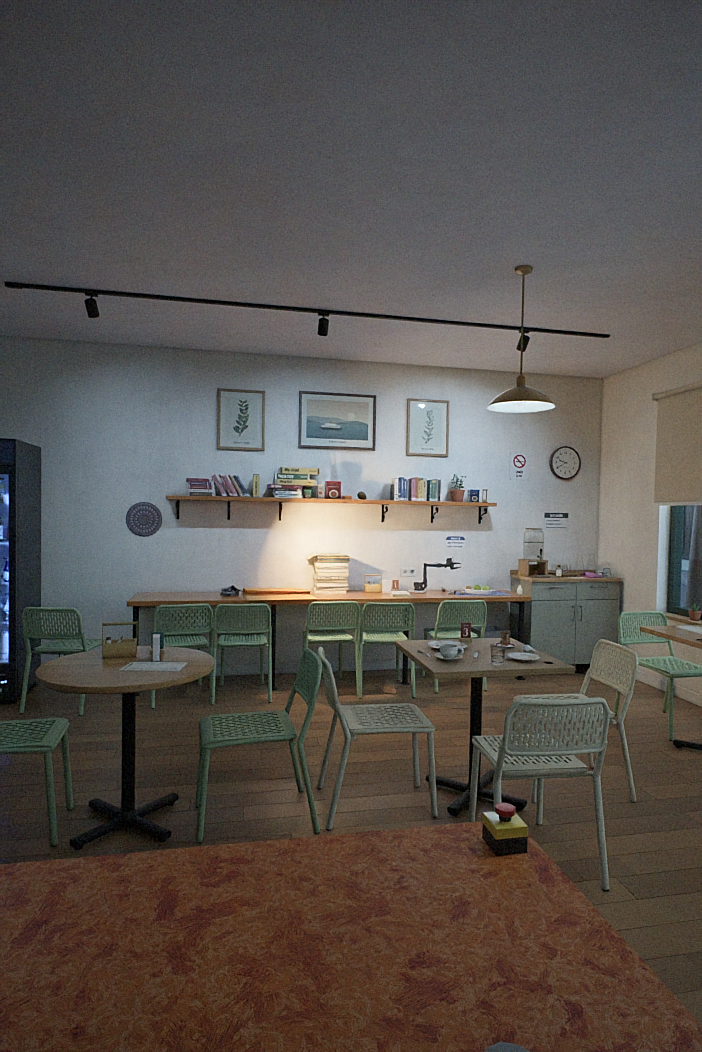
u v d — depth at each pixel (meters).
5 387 5.017
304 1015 0.810
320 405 5.544
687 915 2.252
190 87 2.036
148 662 2.825
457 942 0.954
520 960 0.917
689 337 4.716
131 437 5.231
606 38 1.797
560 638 5.644
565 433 6.066
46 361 5.074
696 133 2.230
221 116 2.182
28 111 2.173
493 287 3.761
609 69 1.920
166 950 0.925
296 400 5.509
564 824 2.906
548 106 2.098
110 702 4.629
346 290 3.855
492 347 5.091
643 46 1.825
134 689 2.466
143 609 5.296
